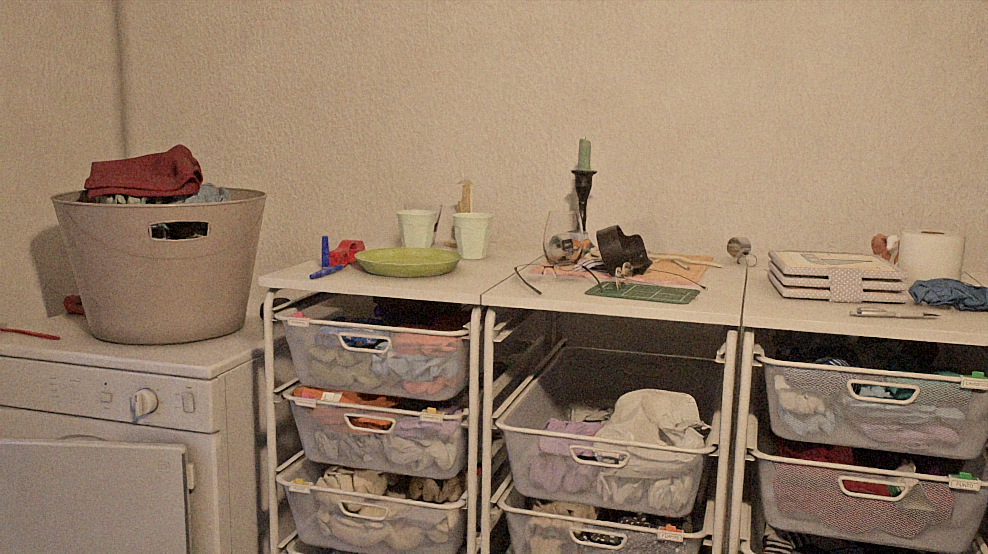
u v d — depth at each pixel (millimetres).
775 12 1988
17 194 2182
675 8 2047
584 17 2109
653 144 2114
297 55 2336
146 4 2438
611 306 1466
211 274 1882
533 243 2240
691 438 1521
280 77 2361
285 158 2398
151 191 1852
